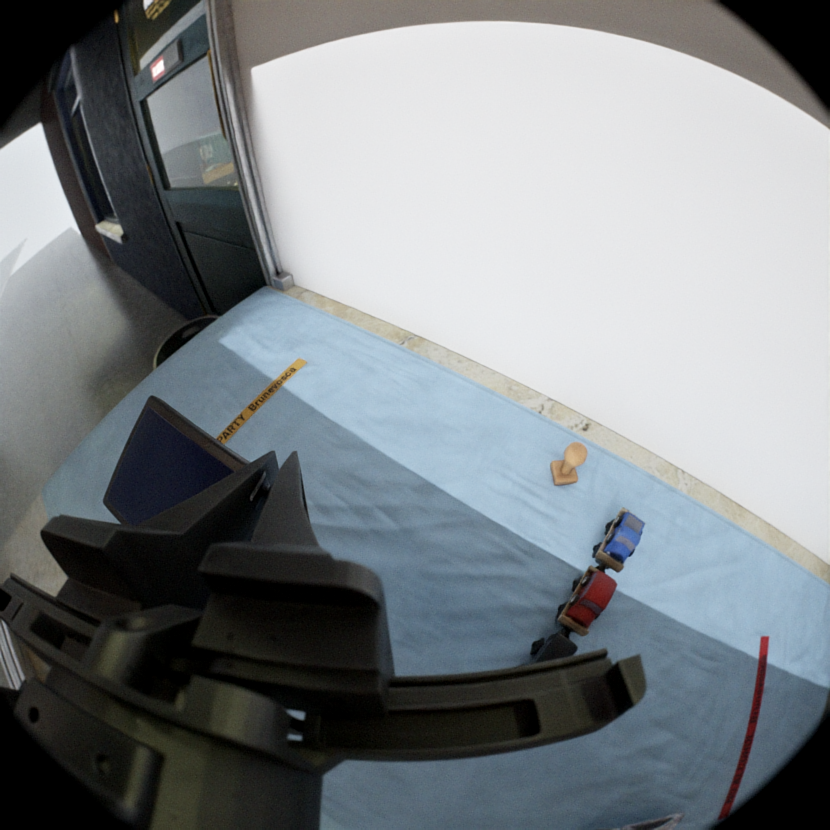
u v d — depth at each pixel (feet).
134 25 1.259
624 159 0.685
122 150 3.261
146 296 7.519
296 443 1.377
